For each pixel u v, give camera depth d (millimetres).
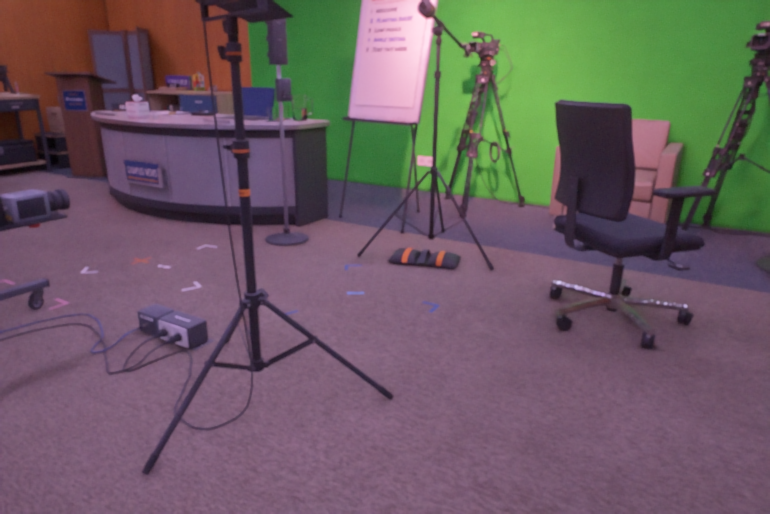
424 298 2814
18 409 1857
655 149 4069
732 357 2242
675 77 4089
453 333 2433
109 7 7097
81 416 1822
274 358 1906
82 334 2396
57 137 6423
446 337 2395
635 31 4141
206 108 6076
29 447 1669
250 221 1725
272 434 1739
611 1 4169
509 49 4653
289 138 3920
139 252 3503
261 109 5609
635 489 1518
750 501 1478
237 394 1955
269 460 1622
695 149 4149
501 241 3799
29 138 6613
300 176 4019
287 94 3456
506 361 2197
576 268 3273
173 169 4078
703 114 4061
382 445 1691
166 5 6567
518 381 2053
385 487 1519
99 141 5857
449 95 5040
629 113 2018
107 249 3558
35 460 1613
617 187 2142
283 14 1528
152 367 2131
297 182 4002
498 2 4595
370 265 3297
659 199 3656
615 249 2202
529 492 1505
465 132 4724
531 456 1648
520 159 4862
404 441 1711
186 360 2185
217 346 1716
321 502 1464
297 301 2764
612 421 1818
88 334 2396
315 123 4002
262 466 1596
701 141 4115
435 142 3302
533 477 1561
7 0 6163
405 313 2634
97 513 1421
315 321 2541
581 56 4380
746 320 2587
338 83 5621
